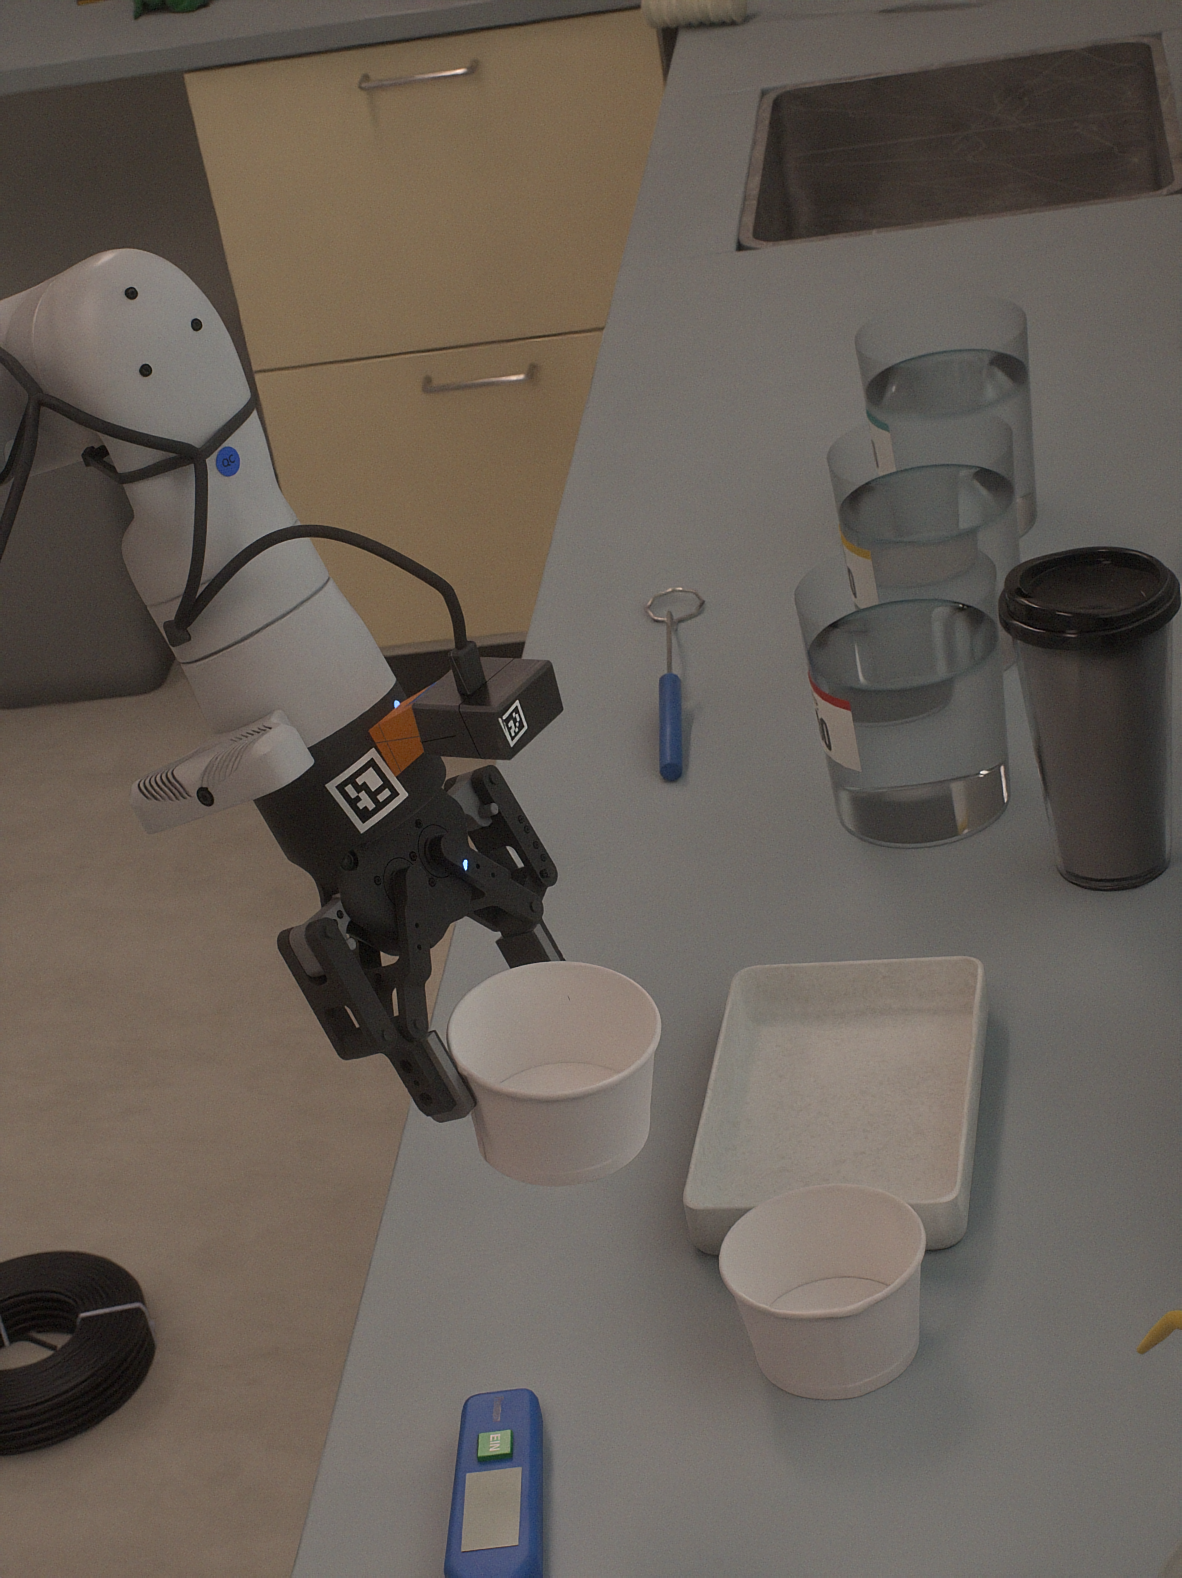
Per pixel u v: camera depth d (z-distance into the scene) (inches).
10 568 158.61
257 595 47.05
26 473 45.07
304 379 144.49
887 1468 50.74
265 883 142.81
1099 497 80.99
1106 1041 59.98
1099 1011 60.89
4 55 139.87
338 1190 120.93
